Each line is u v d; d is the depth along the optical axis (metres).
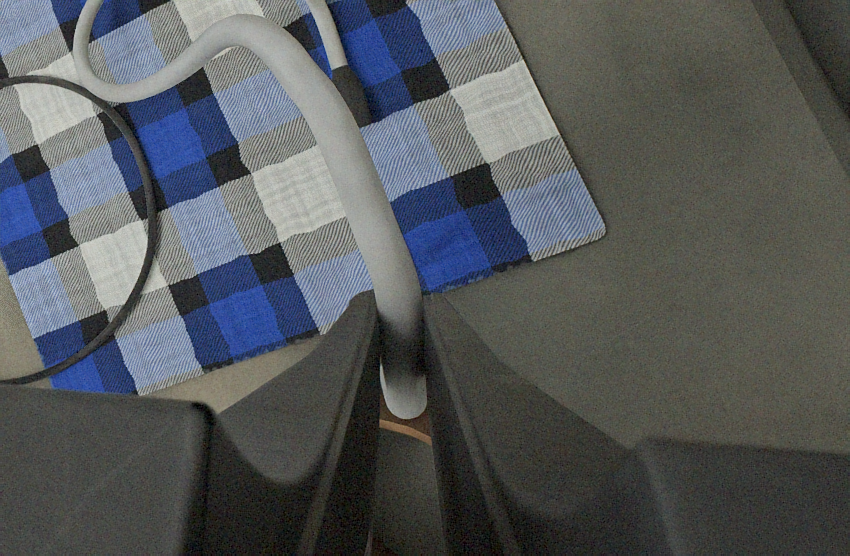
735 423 0.295
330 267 0.341
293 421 0.082
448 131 0.325
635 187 0.305
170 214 0.365
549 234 0.313
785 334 0.289
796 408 0.288
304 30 0.345
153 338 0.368
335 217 0.341
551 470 0.066
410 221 0.330
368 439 0.110
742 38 0.294
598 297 0.310
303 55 0.136
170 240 0.365
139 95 0.275
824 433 0.286
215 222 0.358
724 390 0.296
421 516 0.331
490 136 0.320
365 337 0.110
